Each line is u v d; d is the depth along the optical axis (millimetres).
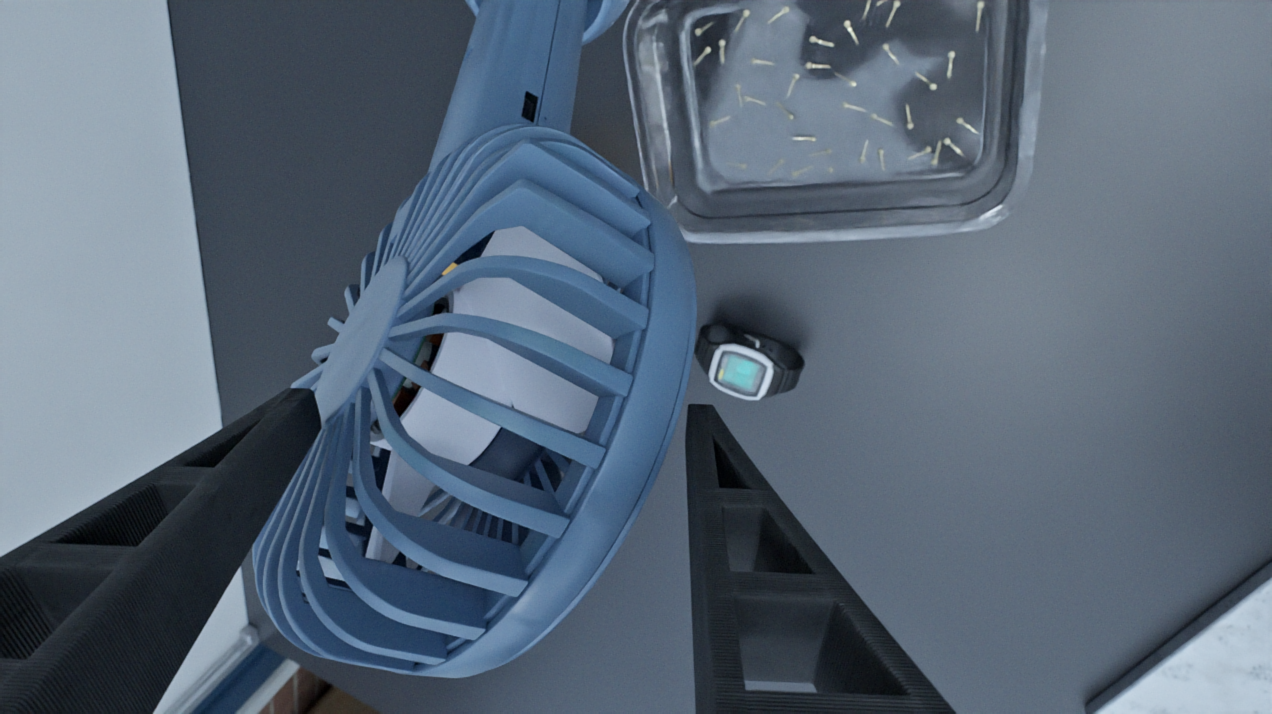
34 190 519
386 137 539
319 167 578
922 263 438
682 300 106
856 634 71
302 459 108
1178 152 363
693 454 97
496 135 117
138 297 642
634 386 95
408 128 528
